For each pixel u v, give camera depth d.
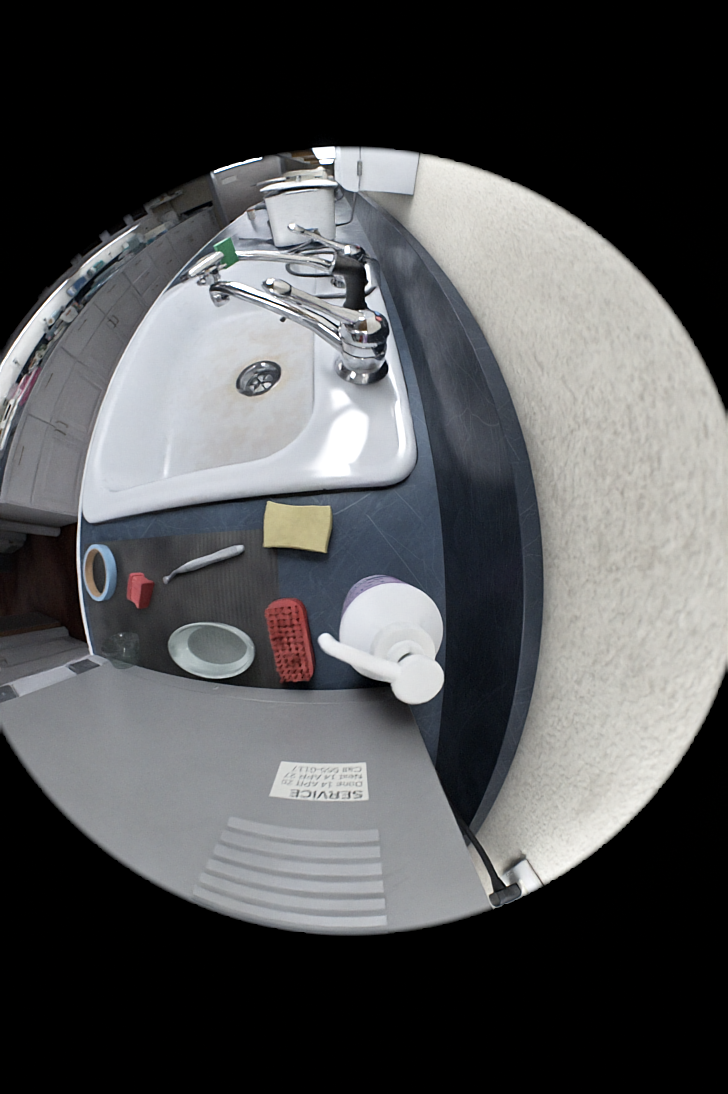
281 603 0.267
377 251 0.310
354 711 0.220
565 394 0.093
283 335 0.511
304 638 0.265
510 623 0.153
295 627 0.266
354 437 0.288
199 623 0.262
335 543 0.296
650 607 0.051
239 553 0.295
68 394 0.719
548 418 0.115
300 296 0.163
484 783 0.135
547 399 0.110
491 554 0.182
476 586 0.210
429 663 0.106
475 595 0.212
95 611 0.289
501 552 0.167
